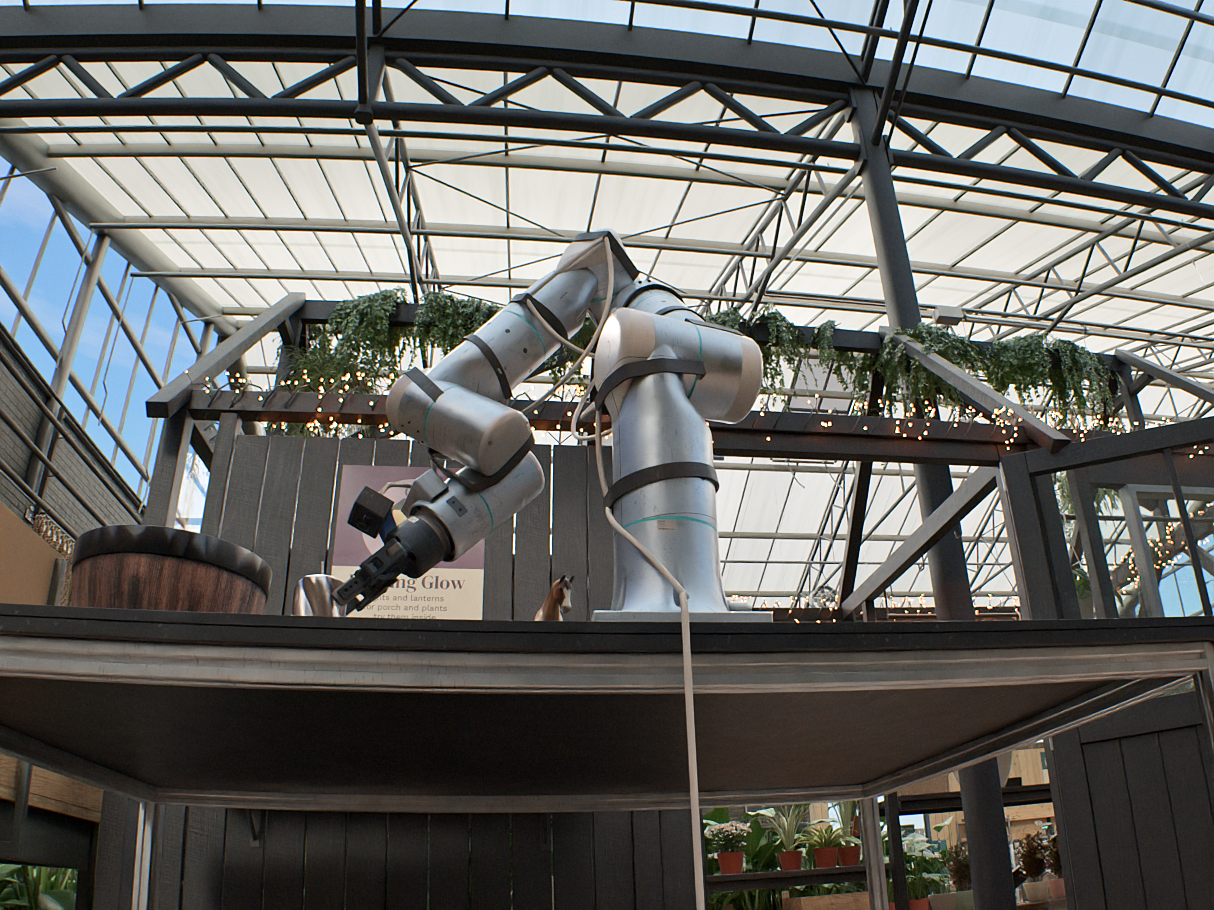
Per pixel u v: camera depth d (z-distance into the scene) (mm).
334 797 1922
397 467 2592
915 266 8980
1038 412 14120
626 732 1341
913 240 8493
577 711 1184
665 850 2318
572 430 1410
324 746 1367
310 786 1807
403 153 6259
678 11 5154
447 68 4985
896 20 5332
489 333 1353
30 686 985
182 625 830
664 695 1122
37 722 1187
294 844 2131
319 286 9880
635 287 1415
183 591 1170
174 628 827
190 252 8557
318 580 1111
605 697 1115
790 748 1577
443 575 2493
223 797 1871
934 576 4250
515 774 1700
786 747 1563
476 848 2225
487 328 1363
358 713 1146
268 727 1221
